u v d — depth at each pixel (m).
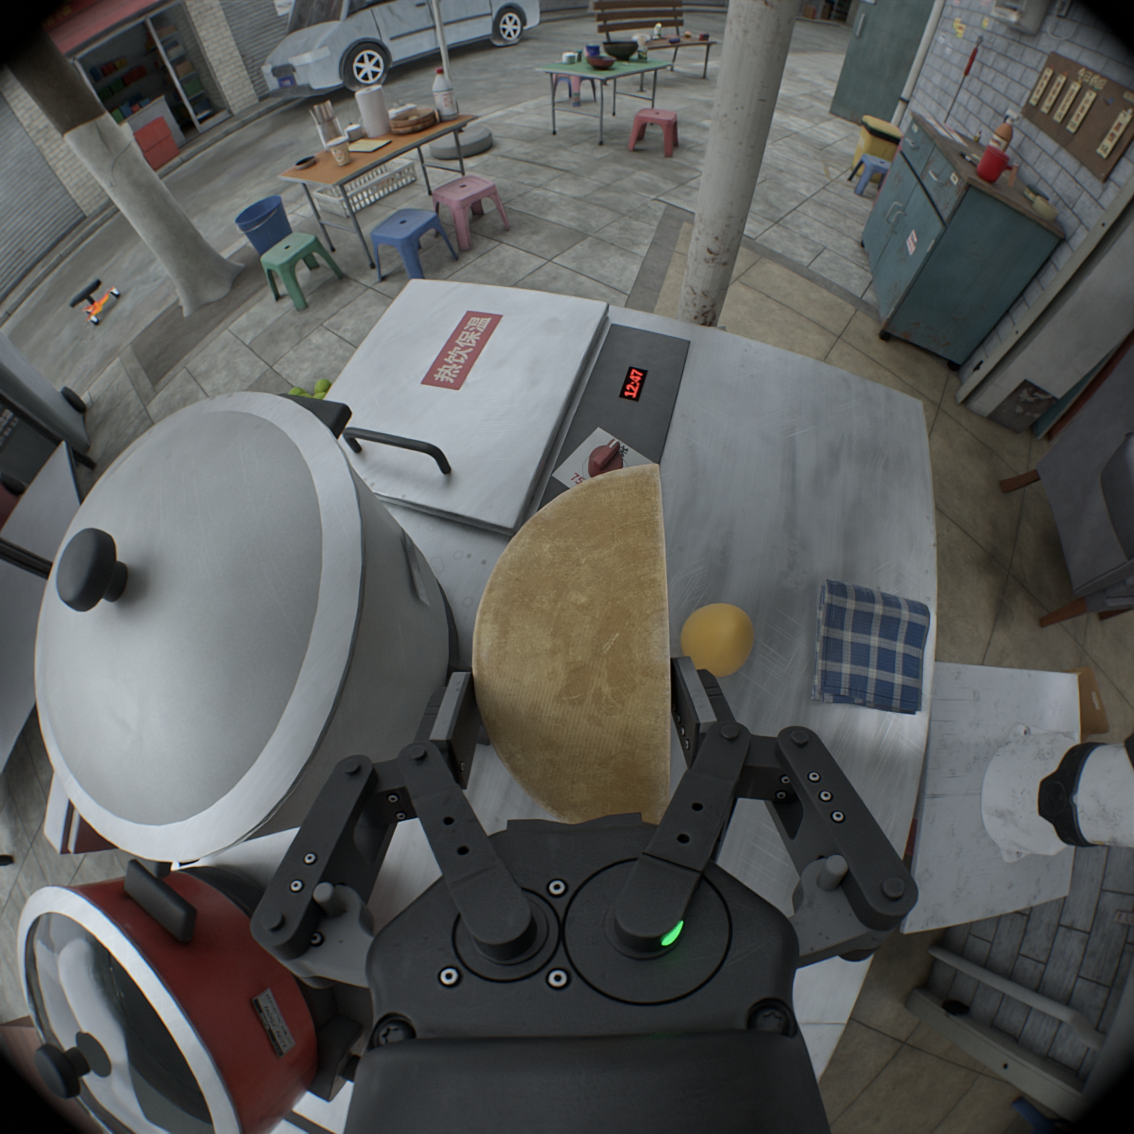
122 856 0.898
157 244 1.420
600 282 1.665
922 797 0.408
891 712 0.355
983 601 1.155
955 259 1.098
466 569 0.416
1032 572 1.181
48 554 1.046
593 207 1.908
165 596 0.159
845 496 0.435
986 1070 0.555
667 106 2.644
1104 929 0.364
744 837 0.326
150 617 0.155
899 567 0.406
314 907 0.072
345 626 0.179
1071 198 0.705
